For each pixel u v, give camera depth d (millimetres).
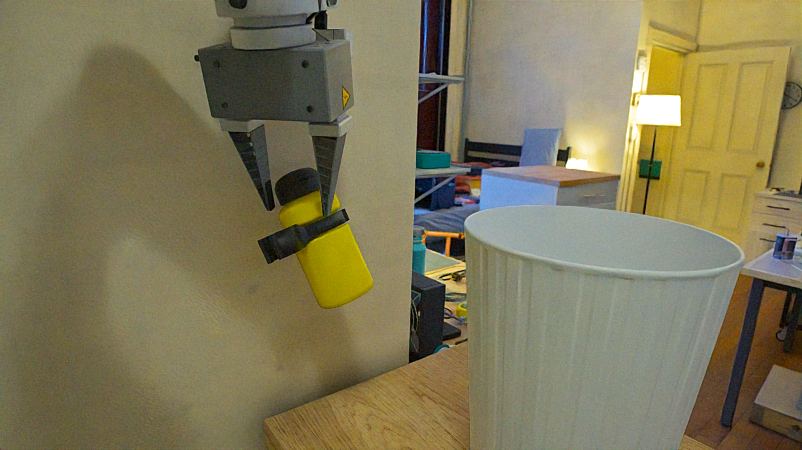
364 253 659
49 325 437
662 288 333
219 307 542
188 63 468
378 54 607
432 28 5431
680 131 4831
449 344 1064
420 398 640
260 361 590
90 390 471
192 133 485
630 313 340
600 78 4315
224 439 579
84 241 442
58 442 460
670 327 344
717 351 2643
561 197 2872
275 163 549
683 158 4839
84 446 477
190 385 538
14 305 416
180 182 487
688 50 4675
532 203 2991
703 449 545
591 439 381
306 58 369
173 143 475
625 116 4175
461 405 626
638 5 3951
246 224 542
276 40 368
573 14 4443
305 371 637
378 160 642
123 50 430
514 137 5194
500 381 420
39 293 427
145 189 467
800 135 4153
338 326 656
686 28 4550
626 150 4242
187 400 539
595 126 4417
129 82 439
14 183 399
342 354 671
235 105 406
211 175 506
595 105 4390
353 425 579
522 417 407
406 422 588
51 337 440
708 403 2141
